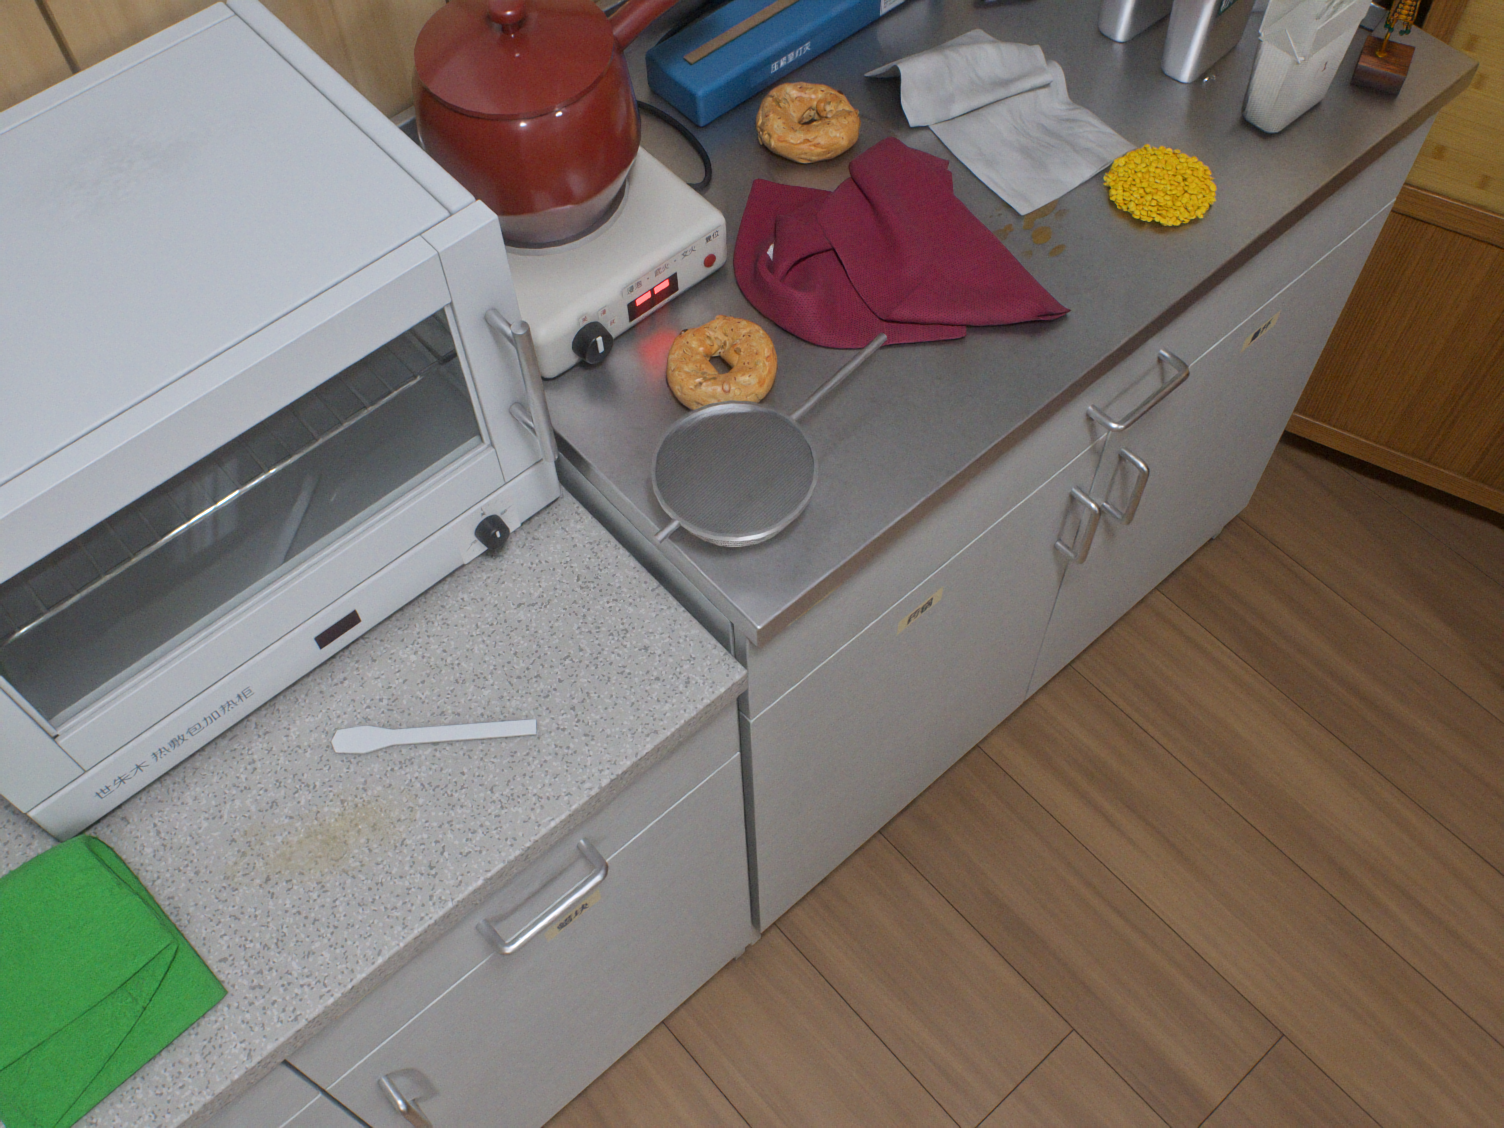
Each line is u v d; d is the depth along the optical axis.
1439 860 1.826
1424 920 1.786
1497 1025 1.719
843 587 1.152
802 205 1.265
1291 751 1.907
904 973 1.764
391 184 0.912
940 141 1.308
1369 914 1.791
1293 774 1.890
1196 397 1.483
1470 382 1.847
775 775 1.347
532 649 1.100
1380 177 1.421
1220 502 1.873
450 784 1.043
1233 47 1.366
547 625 1.111
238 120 0.945
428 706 1.076
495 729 1.061
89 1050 0.940
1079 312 1.199
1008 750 1.915
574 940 1.263
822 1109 1.683
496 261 0.923
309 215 0.899
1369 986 1.745
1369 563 2.055
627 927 1.341
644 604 1.119
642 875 1.274
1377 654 1.979
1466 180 1.632
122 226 0.897
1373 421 1.979
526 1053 1.381
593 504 1.182
